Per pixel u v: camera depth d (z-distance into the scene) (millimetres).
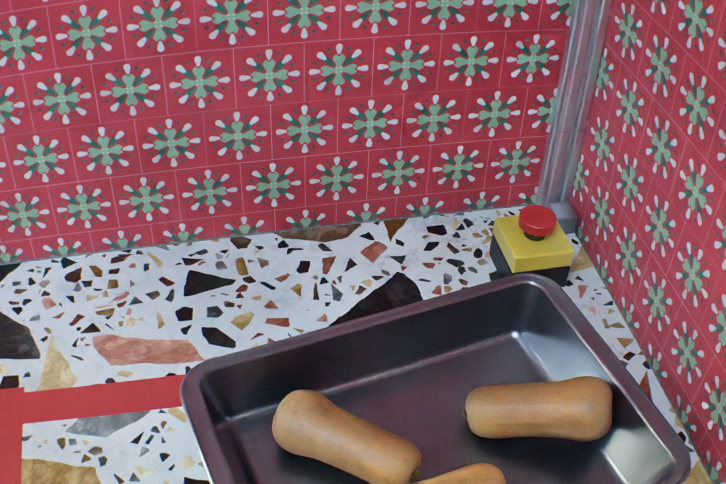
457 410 788
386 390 802
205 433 682
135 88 796
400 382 810
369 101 872
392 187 957
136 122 823
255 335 846
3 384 775
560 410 717
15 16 710
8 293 868
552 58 884
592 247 945
